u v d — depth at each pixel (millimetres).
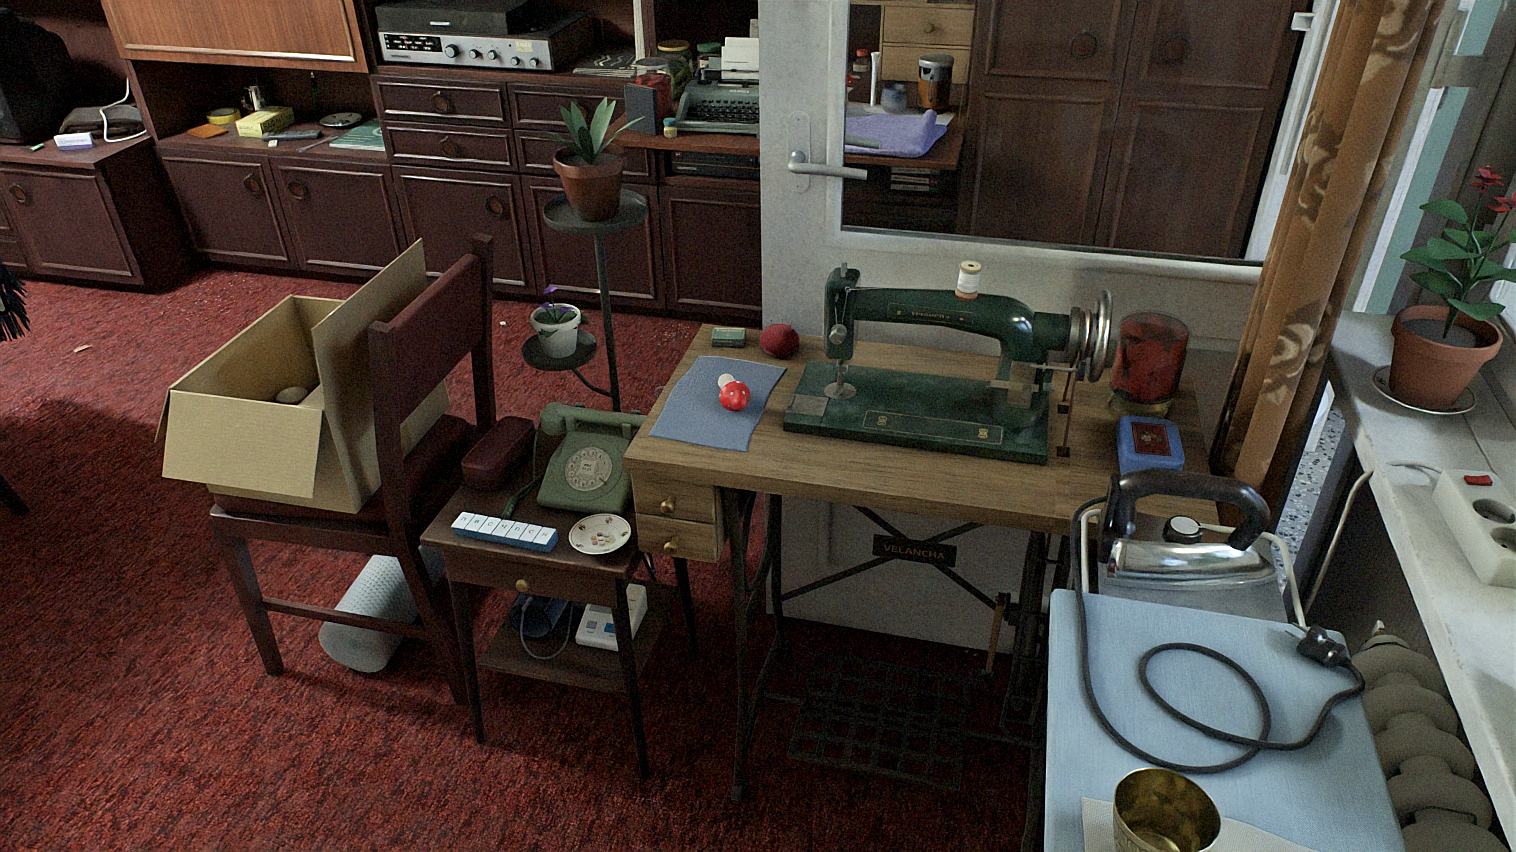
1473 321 1298
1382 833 912
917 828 1821
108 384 3105
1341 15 1257
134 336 3349
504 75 3045
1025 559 1864
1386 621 1464
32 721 2050
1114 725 1014
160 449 2820
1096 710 1021
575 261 3317
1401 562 1125
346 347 1727
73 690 2115
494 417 2097
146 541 2500
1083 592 1170
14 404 3021
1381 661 1208
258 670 2152
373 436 1857
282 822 1852
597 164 1736
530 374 3114
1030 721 1671
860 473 1424
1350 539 1640
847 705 2050
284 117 3571
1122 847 839
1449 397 1285
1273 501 1466
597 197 1724
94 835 1836
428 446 2000
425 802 1881
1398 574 1444
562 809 1865
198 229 3630
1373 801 938
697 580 2356
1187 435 1486
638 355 3197
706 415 1548
